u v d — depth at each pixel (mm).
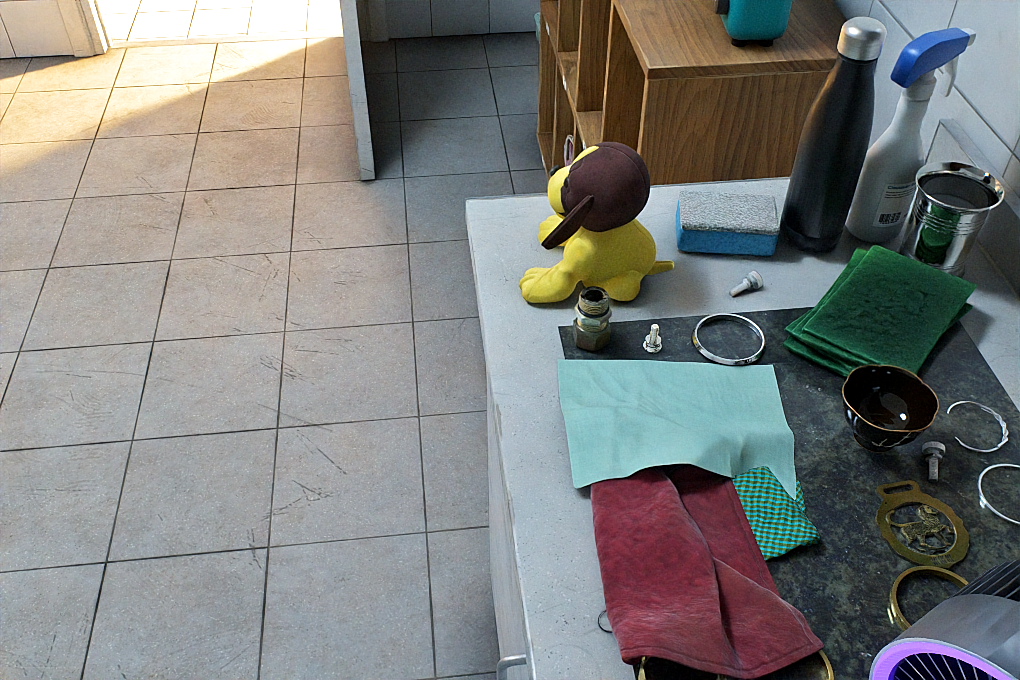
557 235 961
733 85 1368
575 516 844
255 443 2069
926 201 1019
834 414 929
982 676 523
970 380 962
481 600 1799
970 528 835
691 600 760
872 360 933
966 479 873
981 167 1107
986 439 907
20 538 1894
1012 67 1065
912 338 954
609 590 777
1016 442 904
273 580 1828
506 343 999
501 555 1351
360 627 1759
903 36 1292
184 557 1864
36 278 2456
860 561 811
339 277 2463
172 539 1894
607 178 960
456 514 1938
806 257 1101
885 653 565
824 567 806
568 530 833
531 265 1090
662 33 1407
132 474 2008
